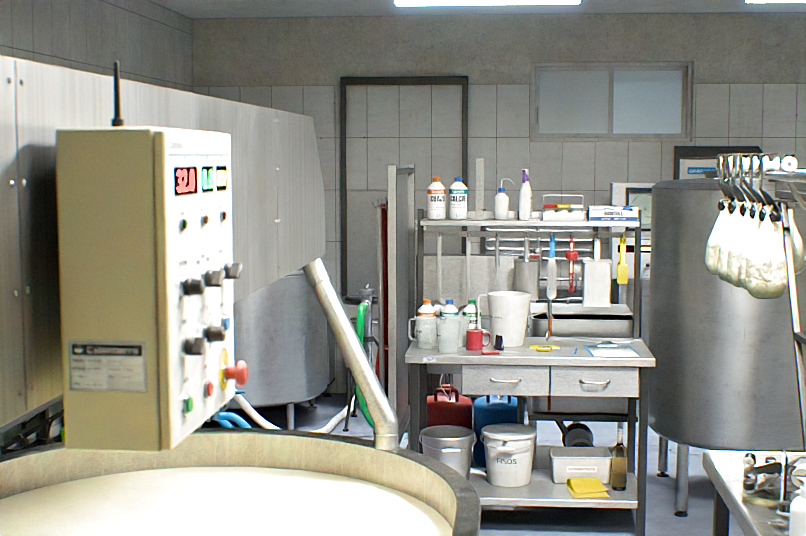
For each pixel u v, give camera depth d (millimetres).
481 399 6363
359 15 8371
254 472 3801
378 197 8475
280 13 8239
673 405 5747
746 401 5511
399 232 5788
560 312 6106
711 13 8153
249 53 8501
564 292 7957
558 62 8361
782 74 8148
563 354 5324
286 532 3191
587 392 5281
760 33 8134
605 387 5270
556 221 5551
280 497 3521
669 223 5711
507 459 5527
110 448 1511
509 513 5770
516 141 8379
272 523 3270
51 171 1529
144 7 7421
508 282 5883
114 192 1476
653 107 8372
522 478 5563
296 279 7357
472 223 5590
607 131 8392
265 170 2870
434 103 8408
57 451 3649
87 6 6417
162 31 7812
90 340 1499
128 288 1487
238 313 7210
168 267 1490
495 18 8303
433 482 3398
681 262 5647
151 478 3726
